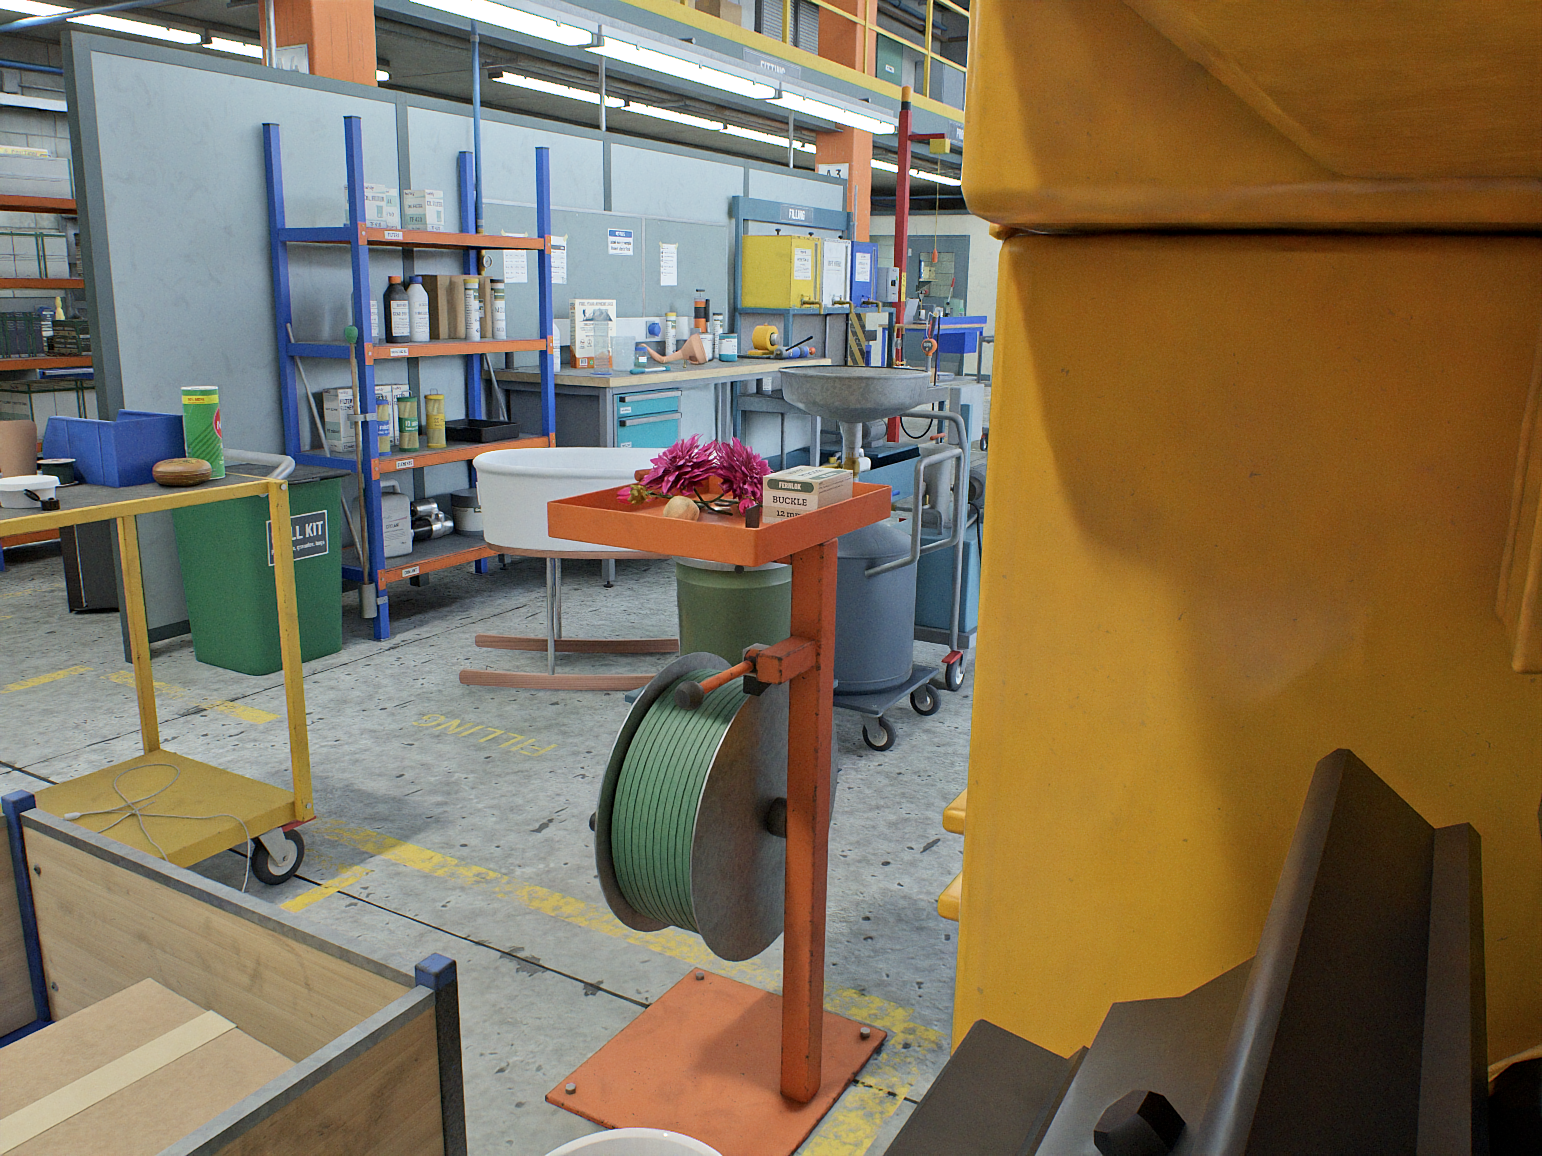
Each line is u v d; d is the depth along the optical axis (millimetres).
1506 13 231
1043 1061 672
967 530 3936
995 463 759
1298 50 272
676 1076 1935
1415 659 659
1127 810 759
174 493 2182
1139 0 353
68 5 6415
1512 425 615
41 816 1489
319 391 4496
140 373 3862
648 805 1695
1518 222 547
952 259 20815
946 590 3825
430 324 4682
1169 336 691
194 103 3897
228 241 4077
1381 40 259
